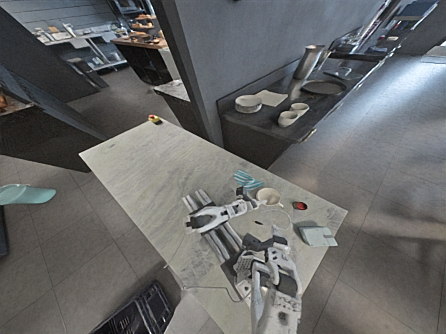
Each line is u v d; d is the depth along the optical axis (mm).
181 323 768
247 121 574
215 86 502
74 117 1543
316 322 734
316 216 475
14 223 1219
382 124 1681
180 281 883
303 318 747
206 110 566
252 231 461
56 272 964
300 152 1495
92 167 704
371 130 1629
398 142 1482
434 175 1212
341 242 952
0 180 1562
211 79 464
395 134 1560
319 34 781
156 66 2304
